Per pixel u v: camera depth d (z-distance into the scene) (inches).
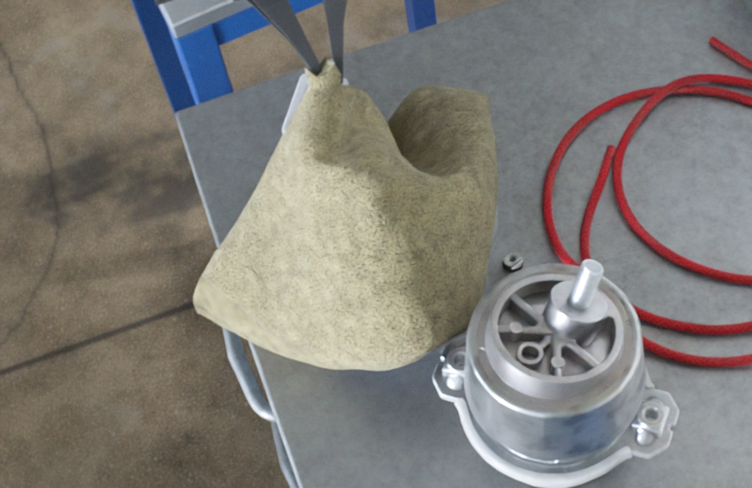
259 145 37.52
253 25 40.15
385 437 32.56
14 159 80.96
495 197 31.74
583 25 38.97
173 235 77.02
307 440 32.66
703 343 33.25
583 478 29.45
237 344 38.31
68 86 83.72
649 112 37.13
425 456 32.22
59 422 71.12
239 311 32.92
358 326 30.25
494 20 39.31
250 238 32.41
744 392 32.45
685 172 35.99
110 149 80.73
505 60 38.47
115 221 77.86
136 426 70.70
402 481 31.92
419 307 29.88
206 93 41.44
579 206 35.66
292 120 30.95
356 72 38.65
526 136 36.99
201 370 72.23
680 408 32.37
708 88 37.11
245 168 37.14
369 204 29.51
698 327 33.19
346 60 38.91
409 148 34.13
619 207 35.55
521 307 28.38
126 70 84.00
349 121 31.19
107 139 81.16
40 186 79.68
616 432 28.73
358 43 83.60
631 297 34.10
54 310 74.93
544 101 37.59
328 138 30.37
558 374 27.32
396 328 29.93
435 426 32.62
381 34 83.85
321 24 84.68
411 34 39.25
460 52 38.75
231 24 39.68
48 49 85.60
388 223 29.55
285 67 83.02
